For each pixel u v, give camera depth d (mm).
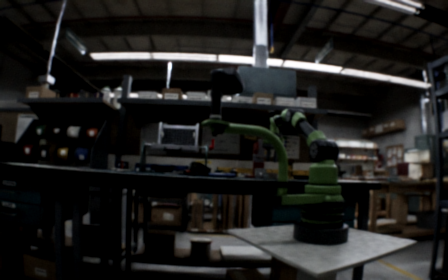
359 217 1170
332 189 731
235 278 1395
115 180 1064
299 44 4843
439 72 4111
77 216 1093
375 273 2081
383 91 7433
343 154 5526
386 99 7410
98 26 4710
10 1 3555
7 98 5753
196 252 2102
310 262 548
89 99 1592
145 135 1880
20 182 1078
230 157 1893
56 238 1077
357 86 7398
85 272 1544
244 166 1854
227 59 4623
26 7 3897
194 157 1882
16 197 1070
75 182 1107
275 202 682
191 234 3697
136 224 2510
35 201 1074
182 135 1535
